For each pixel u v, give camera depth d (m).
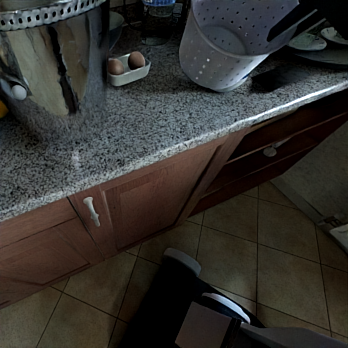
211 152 0.516
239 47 0.332
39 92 0.239
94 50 0.235
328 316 0.928
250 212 1.228
